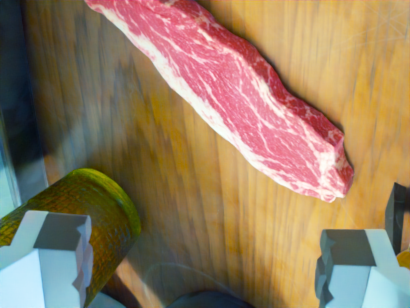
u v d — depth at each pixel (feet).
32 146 1.230
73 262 0.441
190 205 1.096
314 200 0.908
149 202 1.166
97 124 1.118
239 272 1.130
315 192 0.851
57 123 1.196
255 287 1.128
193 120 0.961
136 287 1.406
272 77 0.800
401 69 0.697
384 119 0.753
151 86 0.972
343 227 0.905
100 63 1.012
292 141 0.818
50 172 1.327
